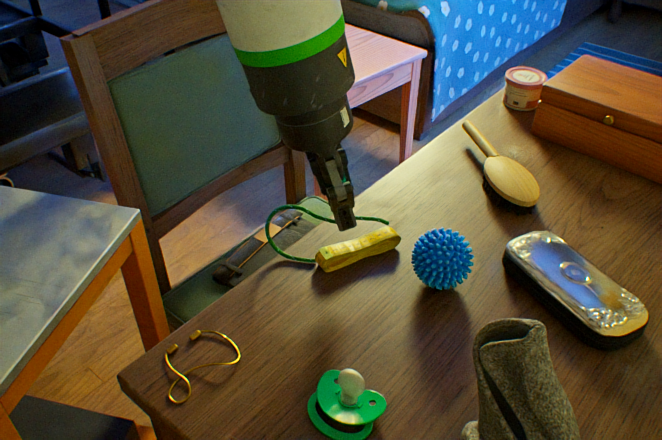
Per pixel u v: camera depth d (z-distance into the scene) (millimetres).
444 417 548
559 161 879
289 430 536
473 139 881
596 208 793
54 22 2196
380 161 2218
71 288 705
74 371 1478
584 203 801
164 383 573
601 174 854
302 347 609
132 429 1094
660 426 543
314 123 558
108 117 878
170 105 969
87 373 1474
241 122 1103
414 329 629
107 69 870
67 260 742
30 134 1587
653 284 684
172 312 1036
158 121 960
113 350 1530
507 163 817
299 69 510
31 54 2299
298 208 677
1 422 614
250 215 1962
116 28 858
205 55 997
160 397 561
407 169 859
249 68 527
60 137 1640
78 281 714
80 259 744
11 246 761
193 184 1060
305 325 631
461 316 643
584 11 3172
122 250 799
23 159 1579
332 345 611
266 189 2075
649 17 3384
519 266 667
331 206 618
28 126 1642
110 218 807
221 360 595
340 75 534
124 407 1401
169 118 975
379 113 2367
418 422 544
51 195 845
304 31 491
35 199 838
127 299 1667
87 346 1539
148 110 941
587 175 852
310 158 631
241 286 675
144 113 938
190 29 975
